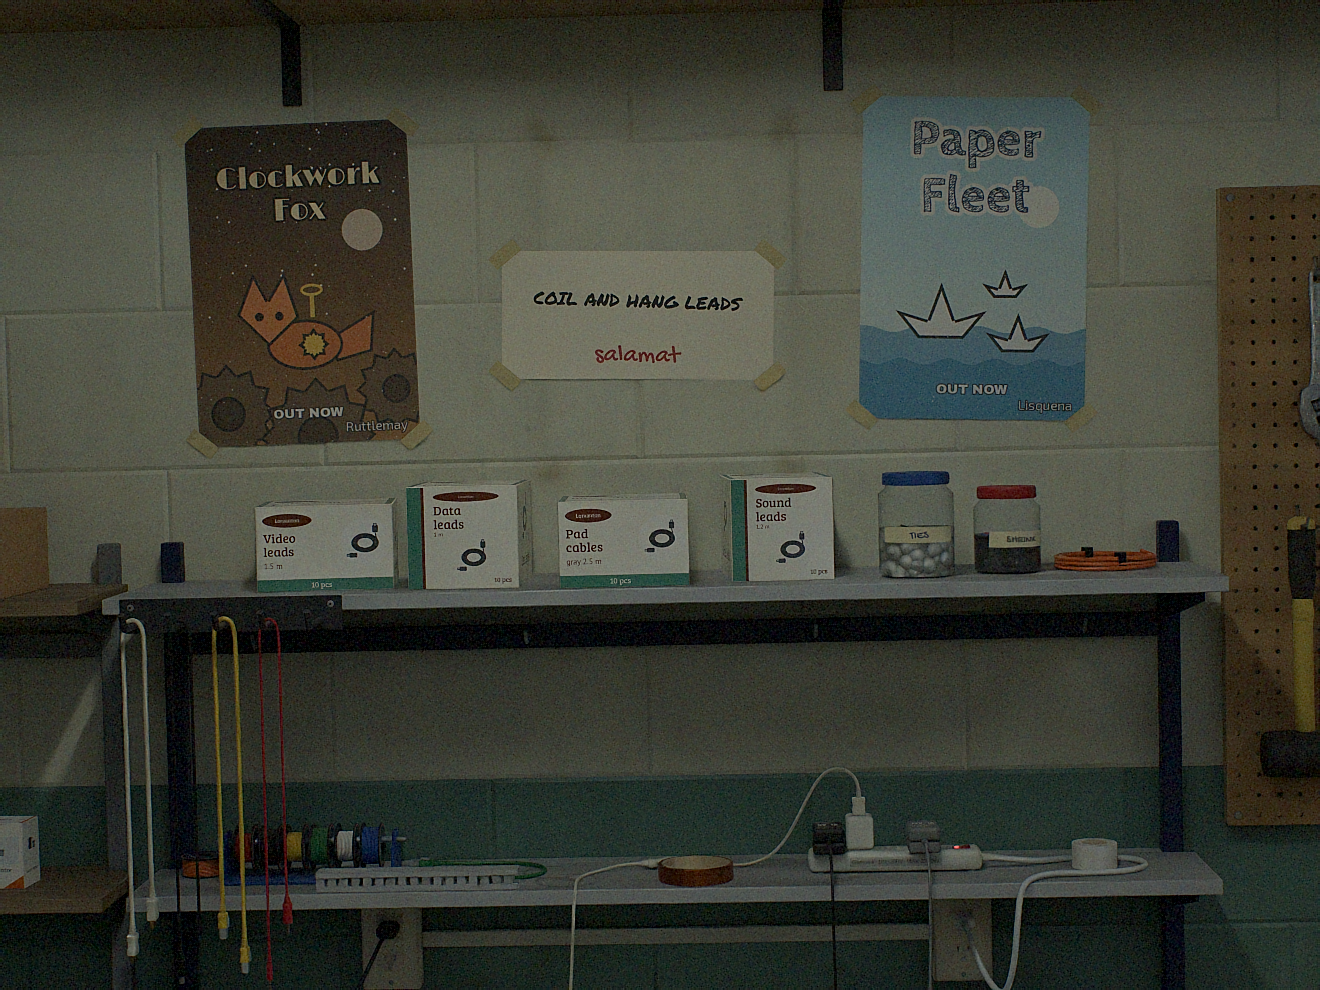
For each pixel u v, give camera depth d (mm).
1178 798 2939
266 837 2705
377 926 2974
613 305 2969
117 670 2977
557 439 2981
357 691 3004
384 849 2916
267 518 2781
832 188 2955
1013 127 2943
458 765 3004
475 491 2763
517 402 2981
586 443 2980
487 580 2767
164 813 3019
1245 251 2911
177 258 2987
